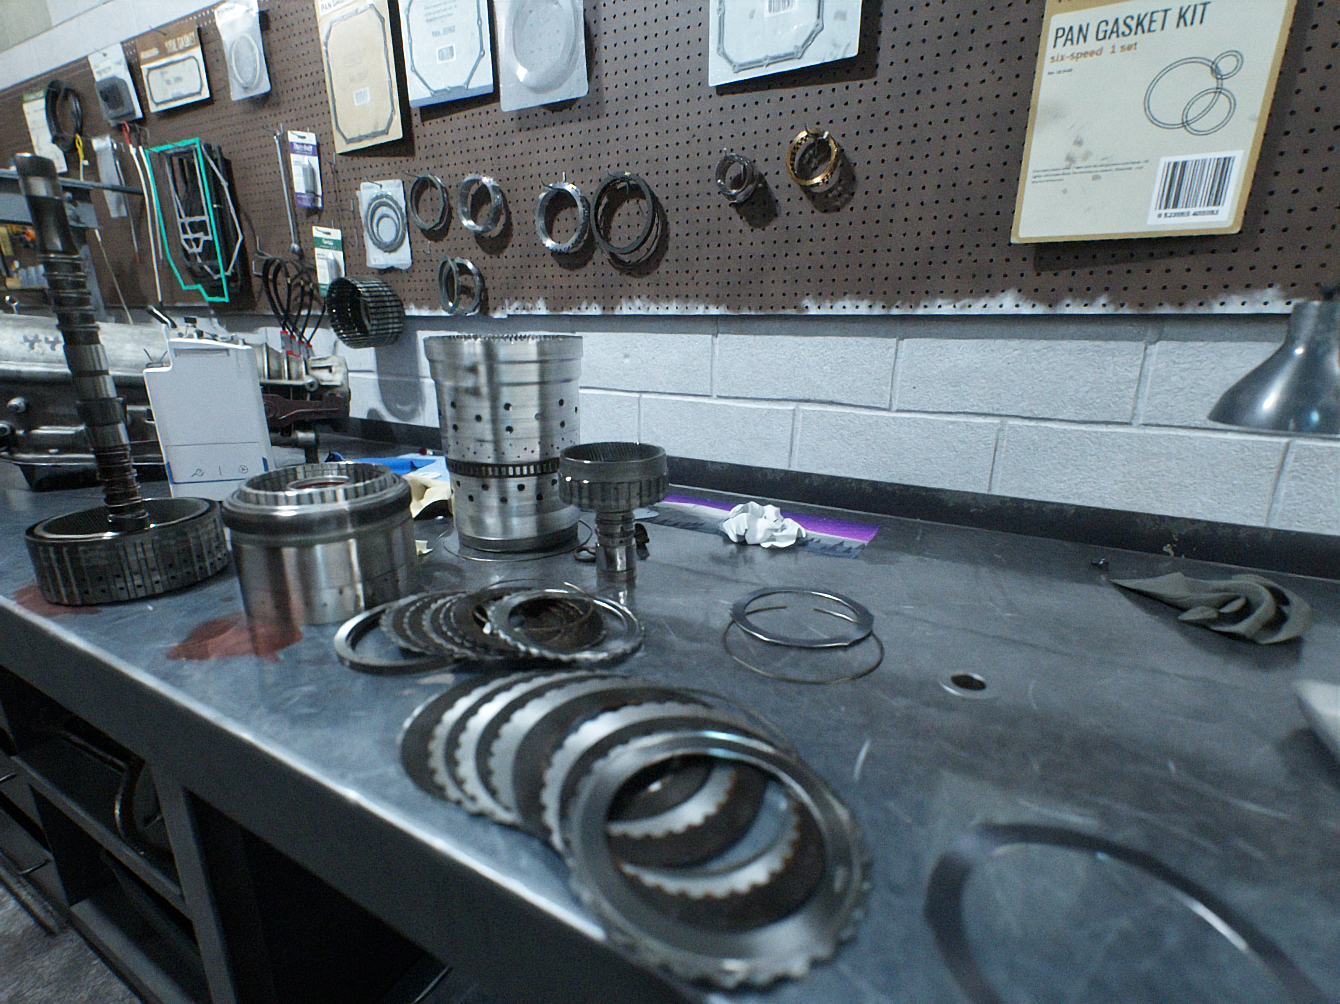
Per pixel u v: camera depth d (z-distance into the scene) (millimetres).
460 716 655
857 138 1189
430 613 832
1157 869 493
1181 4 925
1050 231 1056
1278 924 452
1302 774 599
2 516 1346
